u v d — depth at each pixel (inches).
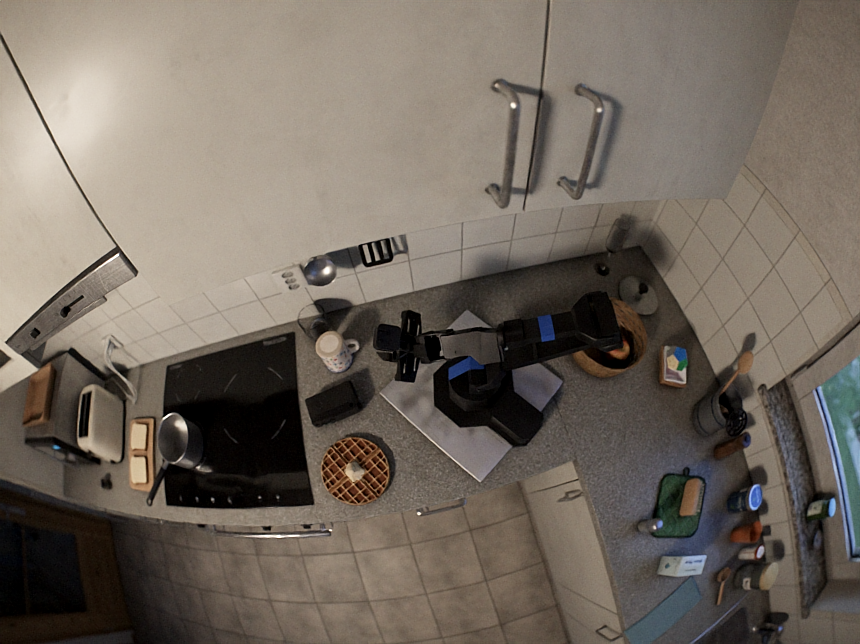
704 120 11.71
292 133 9.53
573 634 35.19
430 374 34.86
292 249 13.97
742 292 26.61
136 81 4.68
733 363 29.50
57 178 4.77
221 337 37.50
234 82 6.97
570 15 7.33
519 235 37.44
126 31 2.88
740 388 28.28
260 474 28.98
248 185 10.55
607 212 37.29
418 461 30.49
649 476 27.77
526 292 40.63
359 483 28.84
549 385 33.73
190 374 35.06
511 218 34.85
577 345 25.12
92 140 5.05
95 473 24.62
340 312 39.79
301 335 38.21
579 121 11.77
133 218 8.89
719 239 28.63
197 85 6.33
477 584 49.09
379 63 8.31
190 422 30.09
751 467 24.87
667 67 9.06
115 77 3.94
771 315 22.31
